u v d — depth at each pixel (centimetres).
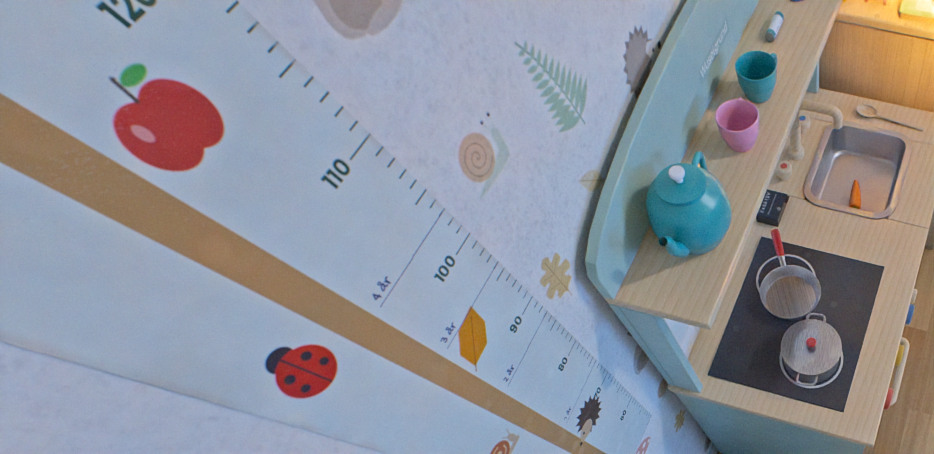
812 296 94.2
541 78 45.0
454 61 36.7
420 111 35.3
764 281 93.2
